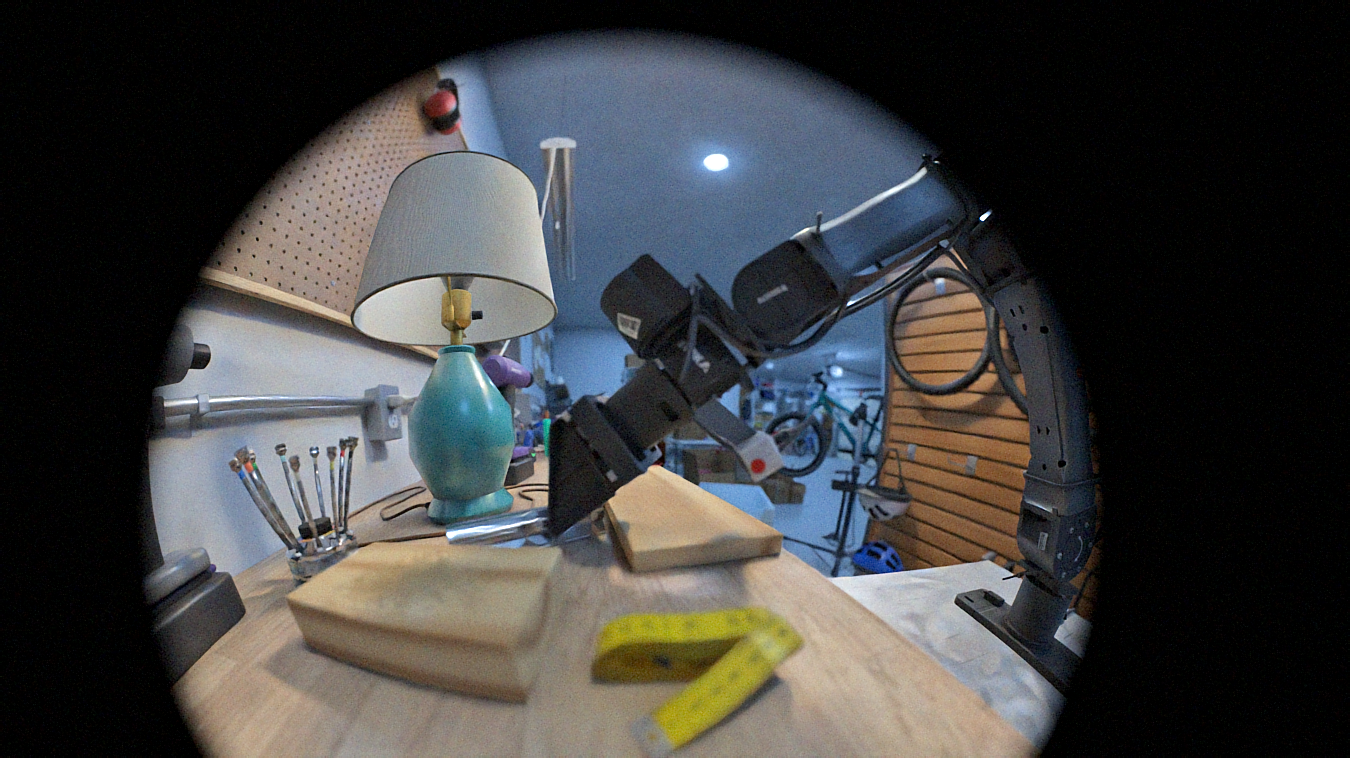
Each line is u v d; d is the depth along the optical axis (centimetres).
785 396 956.0
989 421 55.0
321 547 17.5
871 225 11.1
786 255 15.0
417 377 64.6
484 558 17.1
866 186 91.8
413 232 18.0
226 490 17.2
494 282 39.7
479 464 33.1
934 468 82.0
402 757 7.8
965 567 28.2
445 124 31.7
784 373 882.3
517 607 12.5
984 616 17.3
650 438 23.5
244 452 10.9
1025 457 43.5
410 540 29.5
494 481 36.3
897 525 101.5
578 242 216.0
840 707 9.8
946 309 59.5
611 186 140.5
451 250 19.7
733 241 204.0
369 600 11.9
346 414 39.8
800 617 16.4
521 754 9.0
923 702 8.5
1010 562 49.7
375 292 19.0
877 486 101.9
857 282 13.6
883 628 14.0
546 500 44.4
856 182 92.2
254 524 21.5
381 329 31.1
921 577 28.2
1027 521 13.1
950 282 53.3
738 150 96.2
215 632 9.3
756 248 209.4
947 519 76.5
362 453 45.3
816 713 9.8
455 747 8.9
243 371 17.6
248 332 16.7
